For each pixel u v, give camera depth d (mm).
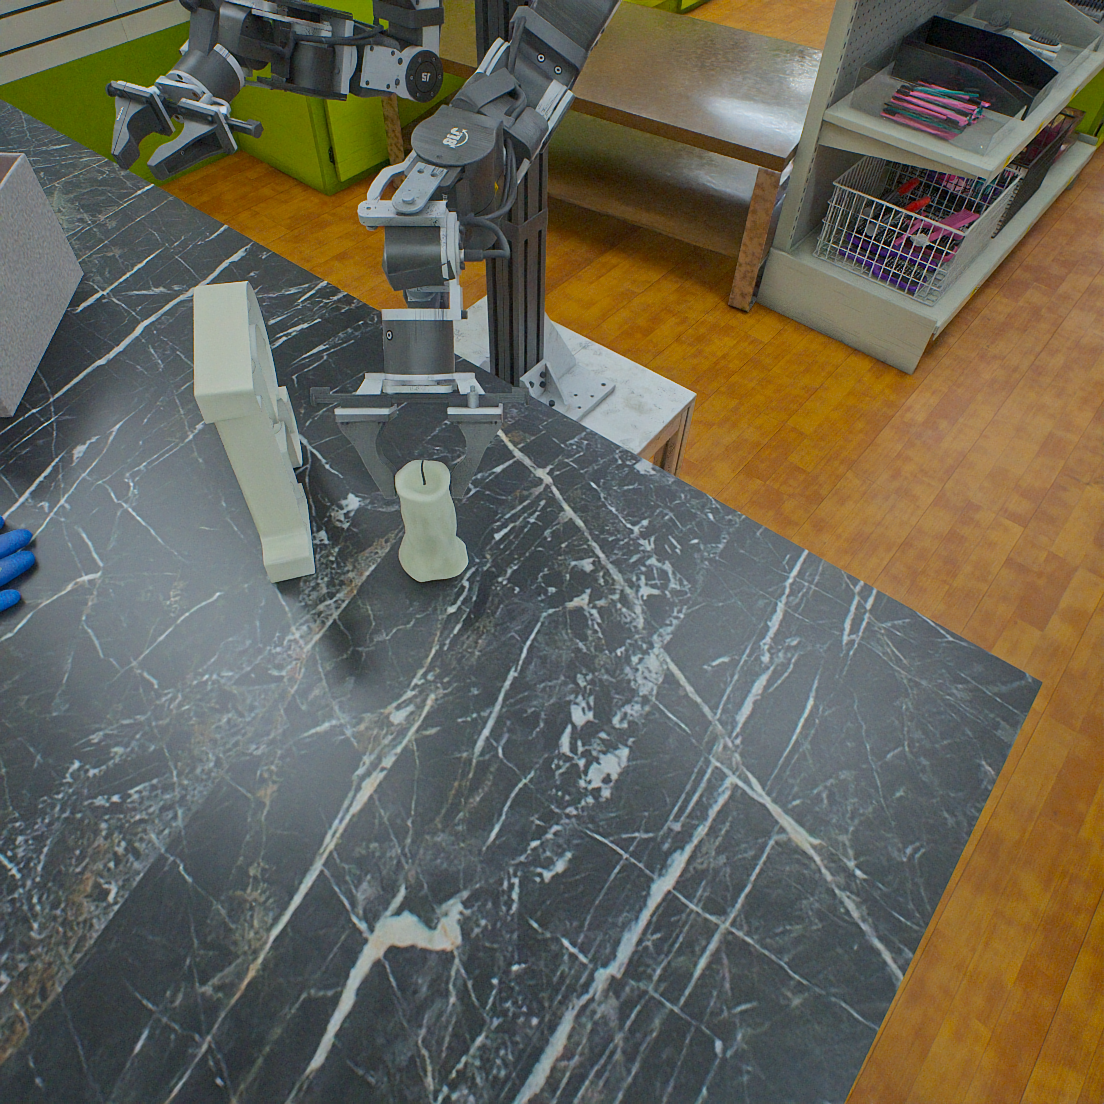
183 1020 538
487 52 729
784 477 1930
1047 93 1967
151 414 876
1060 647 1668
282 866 599
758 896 596
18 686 679
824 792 644
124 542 772
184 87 810
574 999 552
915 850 619
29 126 1239
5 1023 534
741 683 701
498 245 1127
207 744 654
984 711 691
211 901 583
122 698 676
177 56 2451
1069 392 2142
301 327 971
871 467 1958
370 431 673
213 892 586
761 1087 525
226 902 583
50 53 2196
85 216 1098
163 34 2389
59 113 2286
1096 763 1517
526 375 1288
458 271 649
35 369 910
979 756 667
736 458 1963
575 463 850
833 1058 536
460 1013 545
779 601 753
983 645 1665
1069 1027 1254
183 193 2595
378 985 554
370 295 2306
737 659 715
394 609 736
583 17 739
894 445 2005
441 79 1024
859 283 2151
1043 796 1476
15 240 880
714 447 1983
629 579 763
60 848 602
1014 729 682
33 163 1175
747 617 741
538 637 722
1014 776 1497
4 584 740
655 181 2401
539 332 1263
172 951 563
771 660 715
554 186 2375
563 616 736
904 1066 1217
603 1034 540
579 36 749
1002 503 1900
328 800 629
